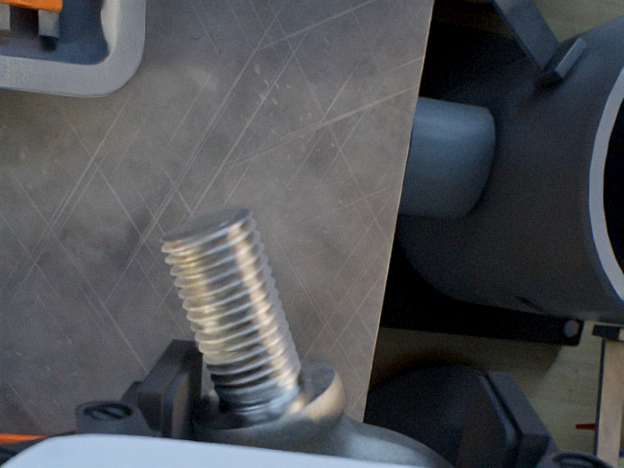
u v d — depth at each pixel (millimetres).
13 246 333
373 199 356
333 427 166
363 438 172
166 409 149
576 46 453
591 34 477
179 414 157
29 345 346
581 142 426
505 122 510
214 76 329
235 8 323
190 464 105
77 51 312
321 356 373
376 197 356
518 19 449
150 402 147
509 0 442
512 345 782
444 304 729
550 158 453
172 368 160
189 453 110
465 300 698
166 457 108
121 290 347
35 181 328
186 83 328
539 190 466
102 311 348
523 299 566
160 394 146
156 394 146
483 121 515
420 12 337
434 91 671
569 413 817
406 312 724
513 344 782
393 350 760
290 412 158
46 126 322
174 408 150
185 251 150
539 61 465
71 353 351
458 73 671
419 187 519
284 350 163
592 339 797
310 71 335
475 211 545
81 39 312
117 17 297
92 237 338
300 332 368
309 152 345
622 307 447
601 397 528
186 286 153
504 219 511
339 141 346
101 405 147
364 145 349
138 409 144
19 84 297
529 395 802
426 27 339
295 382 165
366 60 339
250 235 153
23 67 296
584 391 812
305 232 355
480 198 535
